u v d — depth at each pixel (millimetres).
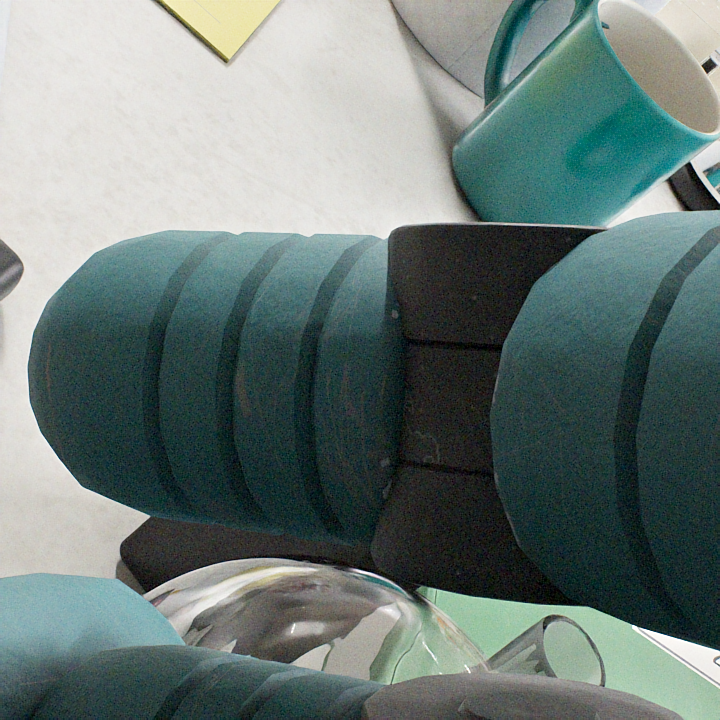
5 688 120
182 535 367
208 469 108
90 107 484
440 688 112
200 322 107
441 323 97
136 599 141
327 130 575
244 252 111
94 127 479
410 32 674
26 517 370
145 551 376
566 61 575
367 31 646
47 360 115
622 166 577
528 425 87
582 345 84
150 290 111
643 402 79
